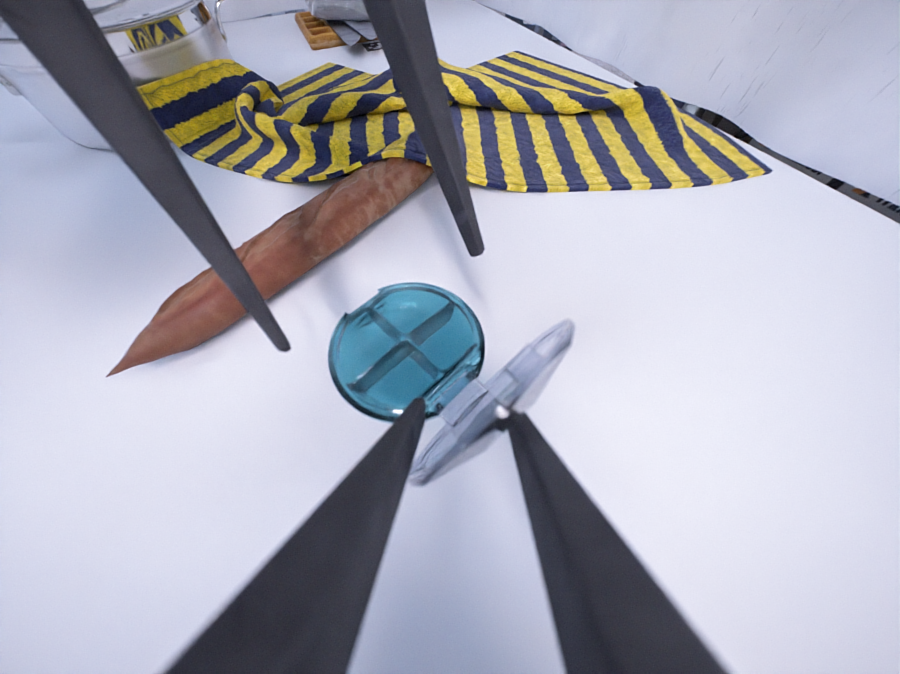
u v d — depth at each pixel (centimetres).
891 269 23.3
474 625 13.1
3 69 28.4
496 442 17.1
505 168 30.5
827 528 14.7
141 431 17.8
